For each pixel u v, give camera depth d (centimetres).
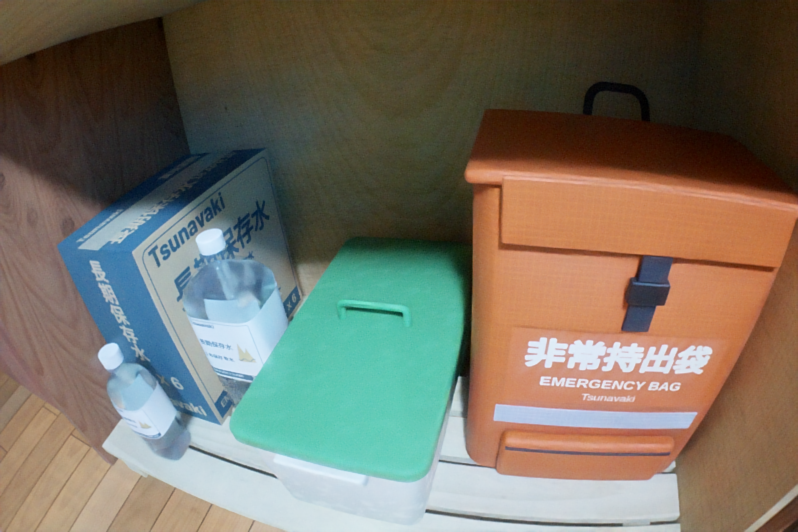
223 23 59.3
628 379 36.7
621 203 27.0
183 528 49.3
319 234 78.8
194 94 68.3
